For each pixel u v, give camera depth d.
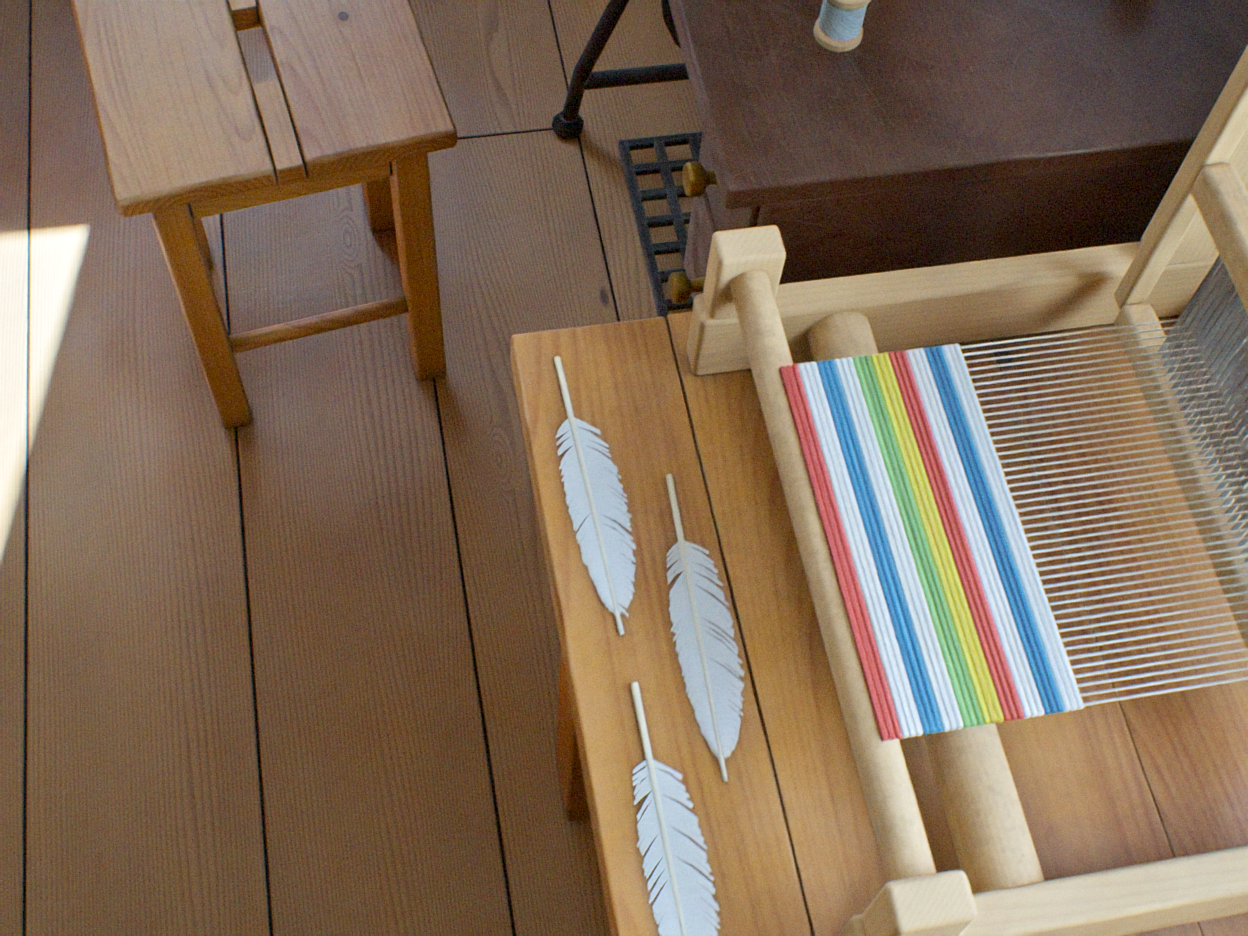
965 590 0.789
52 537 1.711
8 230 1.915
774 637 0.892
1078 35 1.120
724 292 0.900
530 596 1.708
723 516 0.929
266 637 1.666
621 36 2.138
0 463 1.753
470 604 1.699
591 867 1.562
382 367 1.846
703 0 1.116
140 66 1.465
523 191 1.992
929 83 1.088
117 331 1.851
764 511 0.932
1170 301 1.003
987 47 1.109
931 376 0.853
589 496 0.927
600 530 0.918
